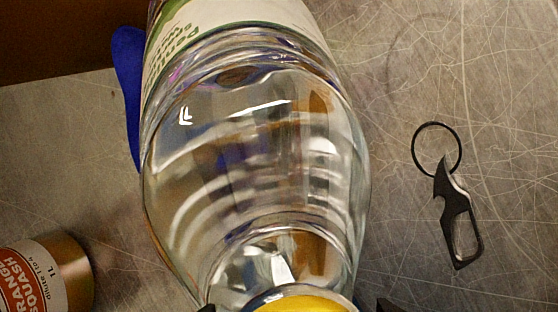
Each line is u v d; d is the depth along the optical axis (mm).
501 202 501
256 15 217
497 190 501
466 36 495
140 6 493
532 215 493
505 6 481
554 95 476
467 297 520
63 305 622
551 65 474
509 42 484
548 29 471
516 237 500
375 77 527
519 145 490
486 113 497
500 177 499
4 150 696
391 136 528
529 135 486
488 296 514
